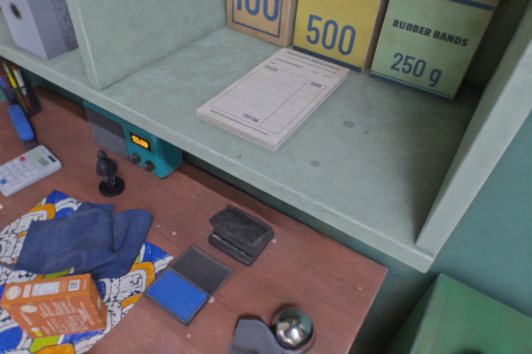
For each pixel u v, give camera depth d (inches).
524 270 25.29
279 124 15.86
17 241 31.86
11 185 35.63
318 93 17.73
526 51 7.58
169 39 19.90
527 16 12.42
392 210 13.28
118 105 16.98
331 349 26.98
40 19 18.04
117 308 28.22
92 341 26.40
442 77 17.80
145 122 16.54
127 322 27.54
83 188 36.58
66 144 40.96
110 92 17.53
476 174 9.67
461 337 24.41
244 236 30.10
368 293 30.28
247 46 21.53
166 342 26.69
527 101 8.07
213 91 18.04
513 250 24.90
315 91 17.84
